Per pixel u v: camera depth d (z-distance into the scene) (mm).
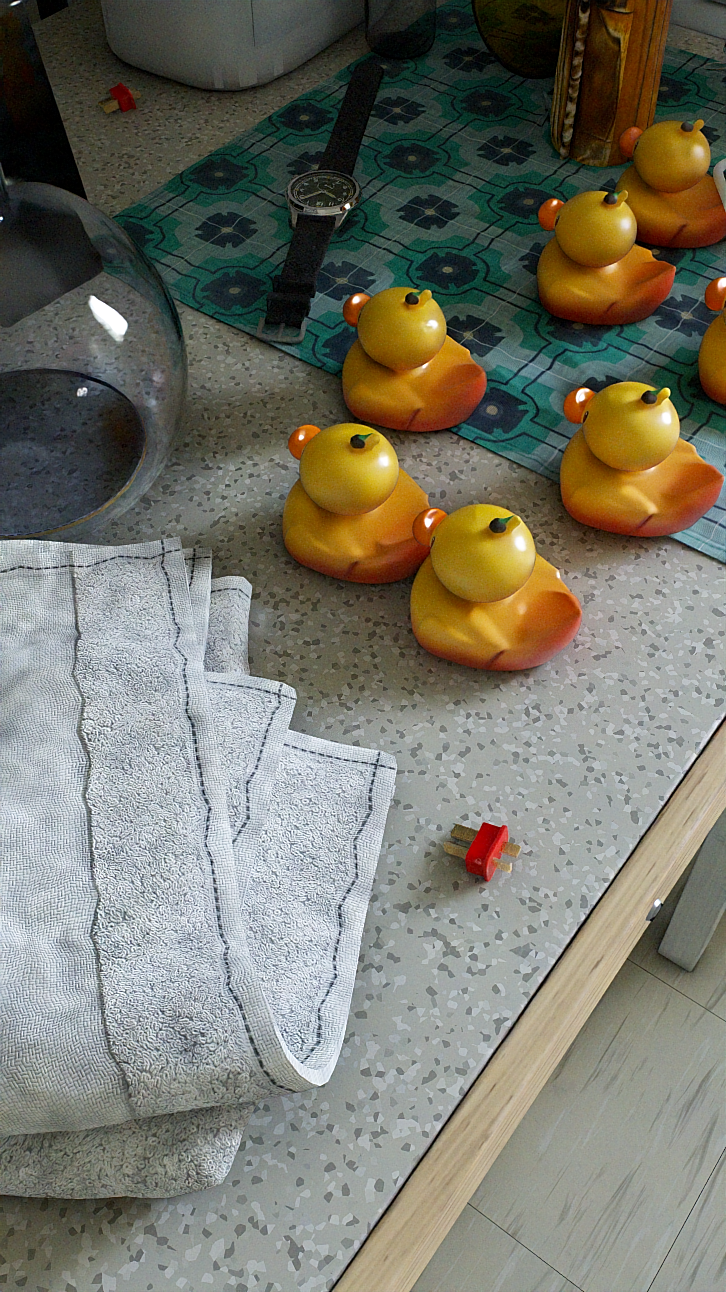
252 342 522
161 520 455
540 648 397
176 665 377
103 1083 285
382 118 636
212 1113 296
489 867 357
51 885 326
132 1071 285
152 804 343
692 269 551
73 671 374
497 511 396
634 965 1295
